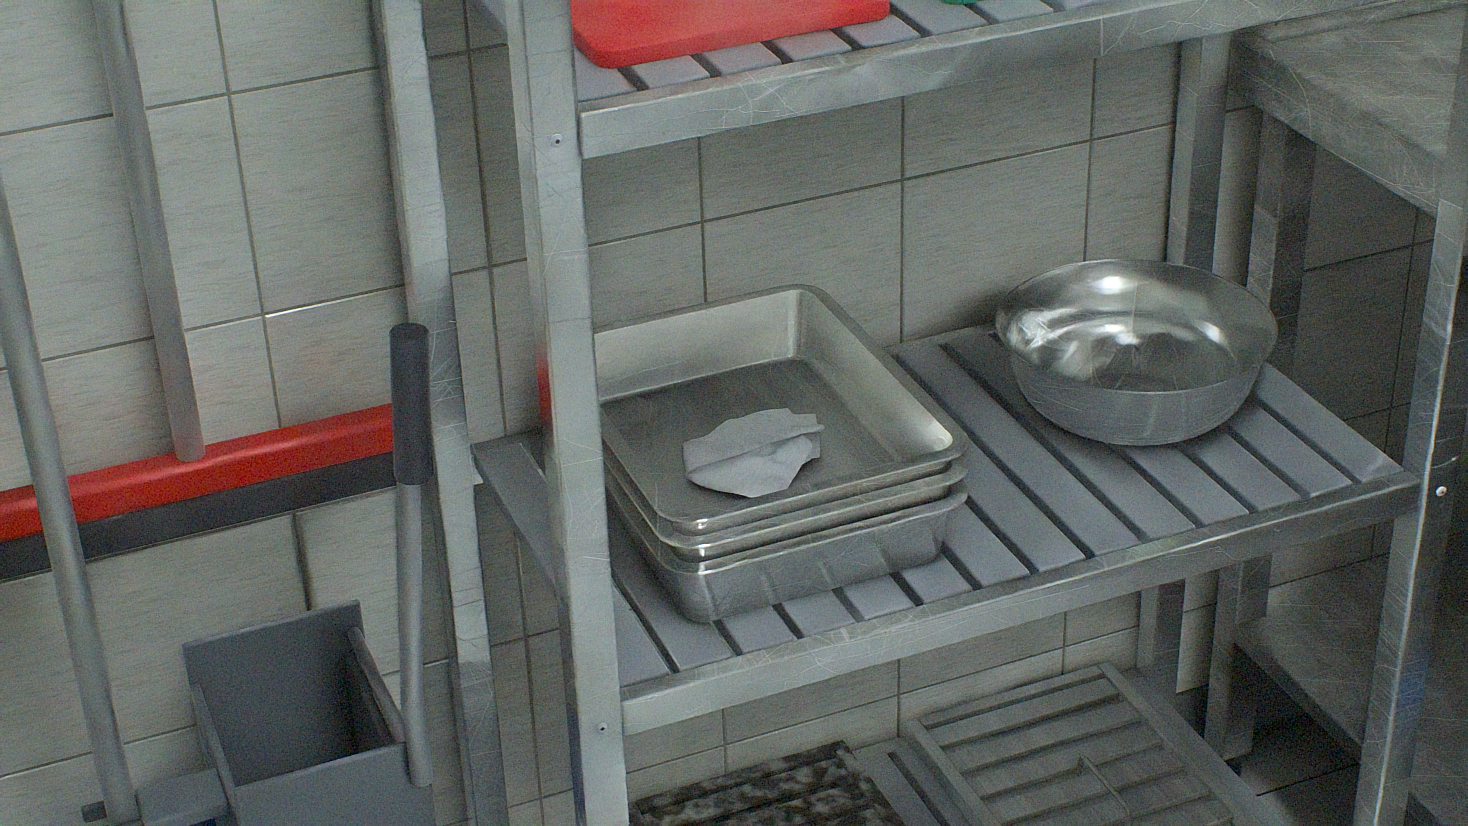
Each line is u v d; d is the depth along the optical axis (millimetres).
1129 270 2124
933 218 2157
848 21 1590
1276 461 1987
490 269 2000
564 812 2326
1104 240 2250
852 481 1771
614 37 1549
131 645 2035
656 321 2004
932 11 1612
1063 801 2310
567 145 1482
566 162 1488
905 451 1904
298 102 1857
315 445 1929
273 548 2045
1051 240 2225
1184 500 1938
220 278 1902
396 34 1813
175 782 1854
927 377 2129
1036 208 2199
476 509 2110
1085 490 1956
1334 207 2348
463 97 1911
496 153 1948
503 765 2209
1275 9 1659
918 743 2396
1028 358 2095
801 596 1831
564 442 1590
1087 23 1601
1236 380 1947
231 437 1976
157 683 2064
